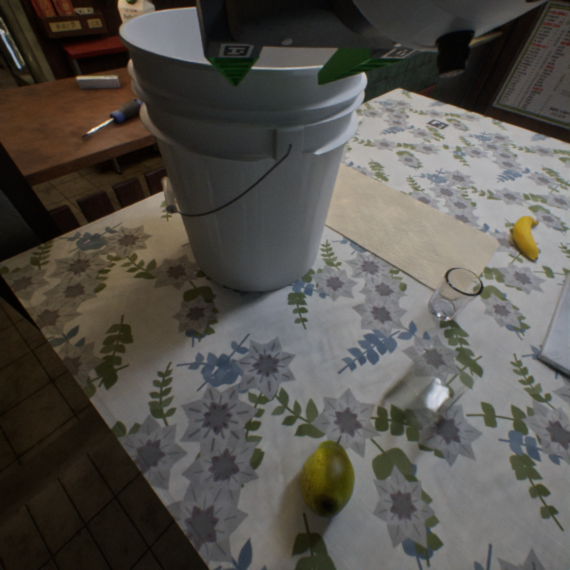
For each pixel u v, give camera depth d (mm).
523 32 2454
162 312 515
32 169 610
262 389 442
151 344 476
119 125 759
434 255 650
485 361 497
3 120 735
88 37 1733
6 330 1349
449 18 86
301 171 379
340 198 764
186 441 392
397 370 476
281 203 406
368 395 447
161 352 468
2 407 1145
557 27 2292
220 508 349
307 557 327
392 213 738
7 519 941
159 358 462
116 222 655
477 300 581
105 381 434
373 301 562
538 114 2632
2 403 1154
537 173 932
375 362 482
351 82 339
